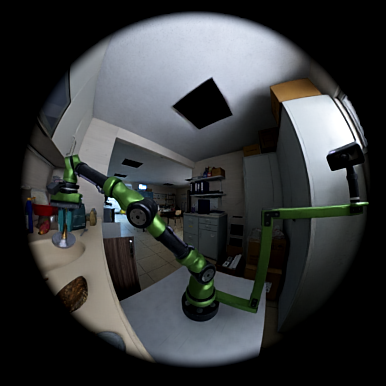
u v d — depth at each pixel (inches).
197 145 76.50
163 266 54.80
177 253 10.20
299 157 19.12
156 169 135.38
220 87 28.87
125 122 44.59
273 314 16.32
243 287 14.44
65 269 5.61
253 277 30.53
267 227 9.07
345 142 8.48
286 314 10.99
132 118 42.84
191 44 13.32
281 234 31.69
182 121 49.95
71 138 18.72
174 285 15.98
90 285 5.78
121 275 23.37
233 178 82.45
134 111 38.39
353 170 3.35
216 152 87.42
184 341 4.93
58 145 12.33
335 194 10.99
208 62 19.21
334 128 10.06
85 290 3.89
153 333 5.44
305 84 12.76
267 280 26.71
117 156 85.74
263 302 9.62
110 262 22.09
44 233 8.95
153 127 53.03
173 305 10.91
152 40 10.64
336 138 10.13
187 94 32.43
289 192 32.06
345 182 9.24
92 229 23.62
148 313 8.49
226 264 46.19
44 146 9.29
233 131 56.91
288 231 31.62
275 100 21.99
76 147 25.61
